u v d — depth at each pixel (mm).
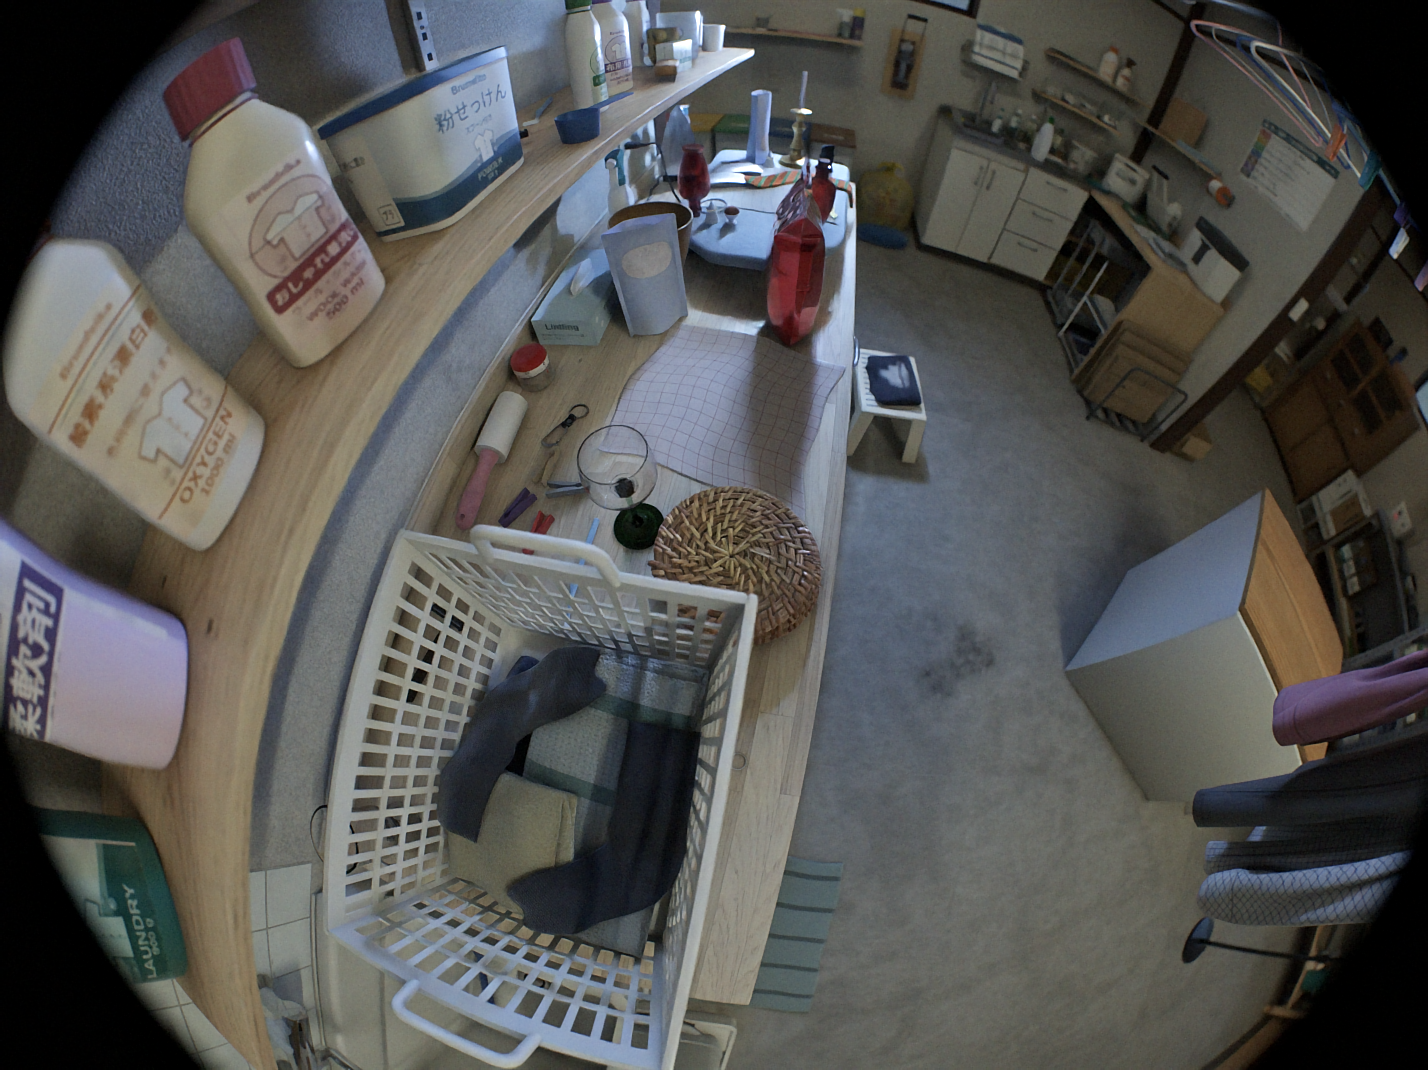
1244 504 849
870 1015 842
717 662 448
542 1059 443
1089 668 1188
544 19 366
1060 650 1349
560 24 403
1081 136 1485
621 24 342
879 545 1507
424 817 347
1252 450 1877
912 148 2035
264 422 185
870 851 1103
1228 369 1148
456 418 600
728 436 646
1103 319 1647
